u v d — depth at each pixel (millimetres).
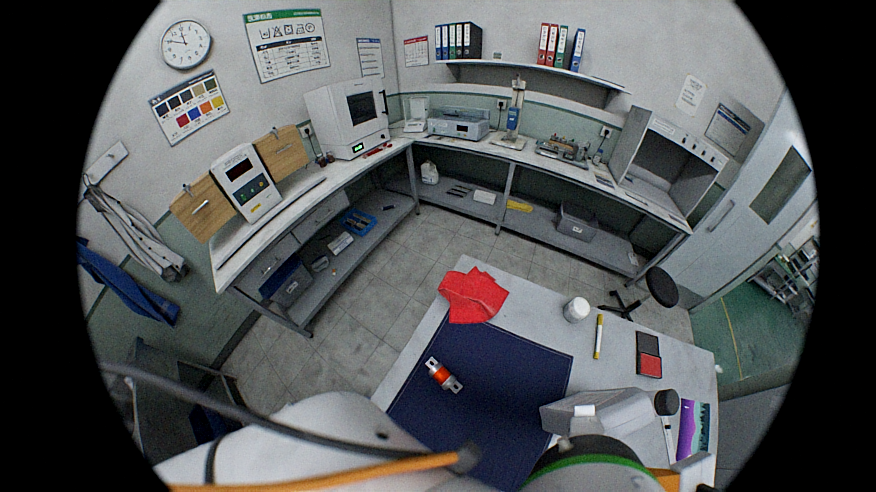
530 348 405
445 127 1384
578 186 1606
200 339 623
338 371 988
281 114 891
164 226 377
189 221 389
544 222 1671
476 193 1865
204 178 414
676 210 815
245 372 817
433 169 2074
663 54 450
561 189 1734
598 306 1236
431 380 364
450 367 385
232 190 545
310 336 1121
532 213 1761
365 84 969
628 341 371
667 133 581
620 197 934
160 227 352
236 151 501
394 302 1368
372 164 1163
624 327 402
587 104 1077
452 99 1634
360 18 915
